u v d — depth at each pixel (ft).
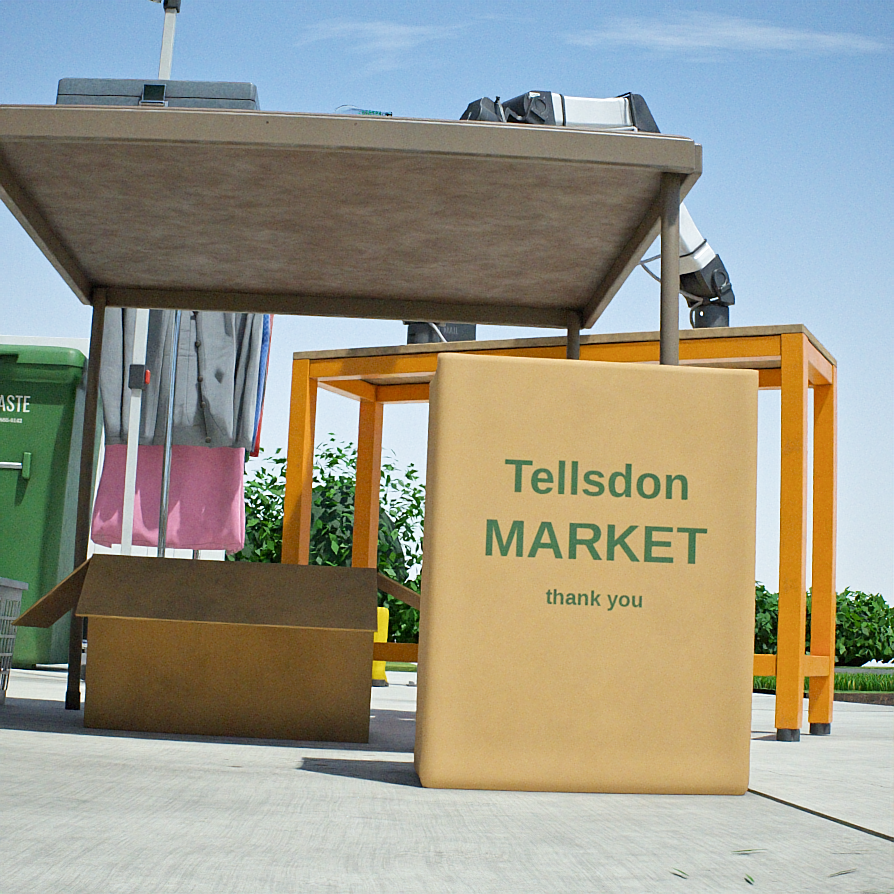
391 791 4.198
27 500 14.603
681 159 5.390
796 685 7.472
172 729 6.246
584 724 4.384
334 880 2.514
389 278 7.614
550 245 6.867
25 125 5.287
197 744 5.682
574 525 4.466
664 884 2.592
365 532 9.702
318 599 6.156
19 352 14.606
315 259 7.292
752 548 4.484
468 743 4.366
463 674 4.389
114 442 14.035
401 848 2.977
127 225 6.782
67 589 6.553
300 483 8.943
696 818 3.719
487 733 4.371
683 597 4.455
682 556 4.471
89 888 2.258
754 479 4.515
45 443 14.641
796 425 7.671
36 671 14.288
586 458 4.495
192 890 2.317
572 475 4.487
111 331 14.154
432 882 2.543
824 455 8.455
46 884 2.259
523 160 5.379
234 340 14.233
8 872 2.339
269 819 3.363
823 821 3.667
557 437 4.501
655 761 4.380
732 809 3.961
